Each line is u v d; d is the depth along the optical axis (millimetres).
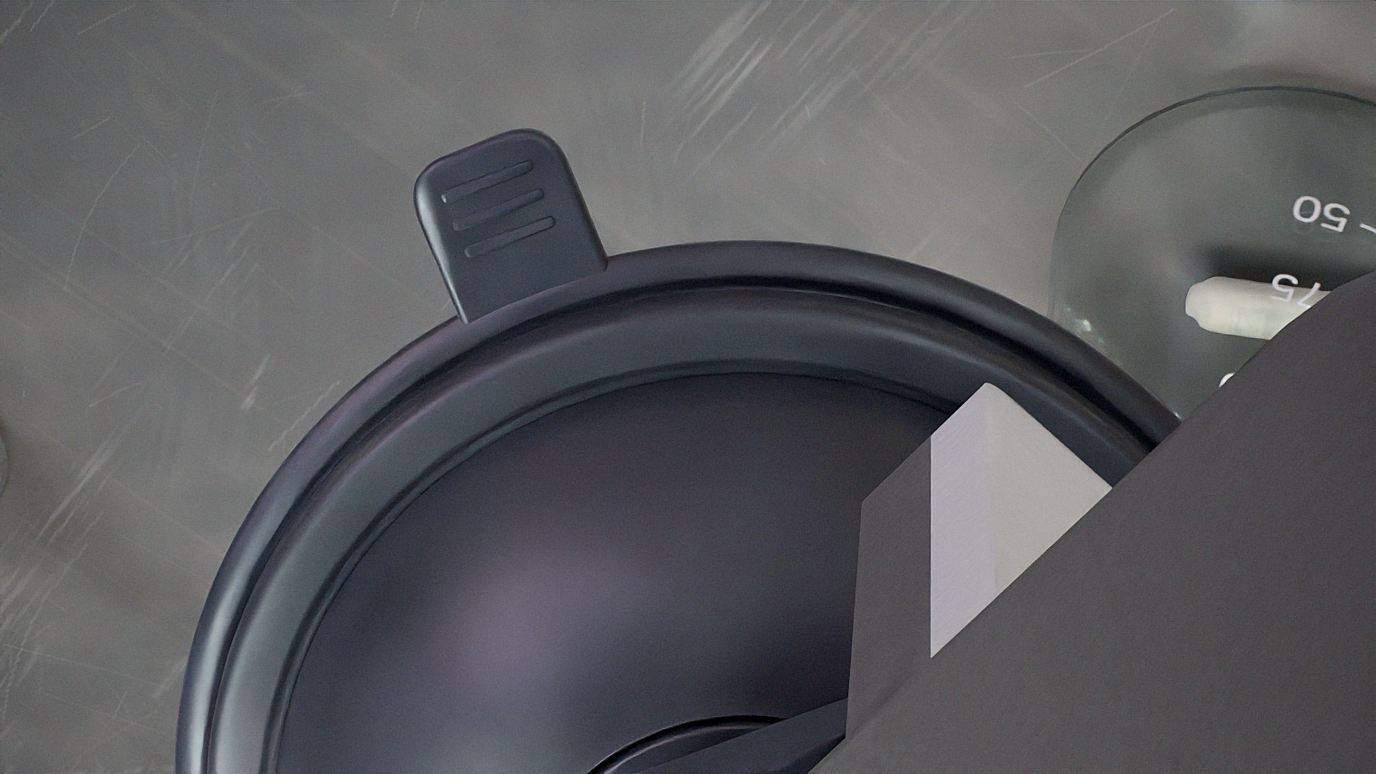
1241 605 53
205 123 430
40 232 454
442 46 408
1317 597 51
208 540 485
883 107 392
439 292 437
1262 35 368
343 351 450
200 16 418
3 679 525
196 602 496
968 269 404
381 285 439
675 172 410
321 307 446
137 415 472
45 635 514
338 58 415
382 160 424
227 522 481
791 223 409
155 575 495
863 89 391
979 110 388
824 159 400
